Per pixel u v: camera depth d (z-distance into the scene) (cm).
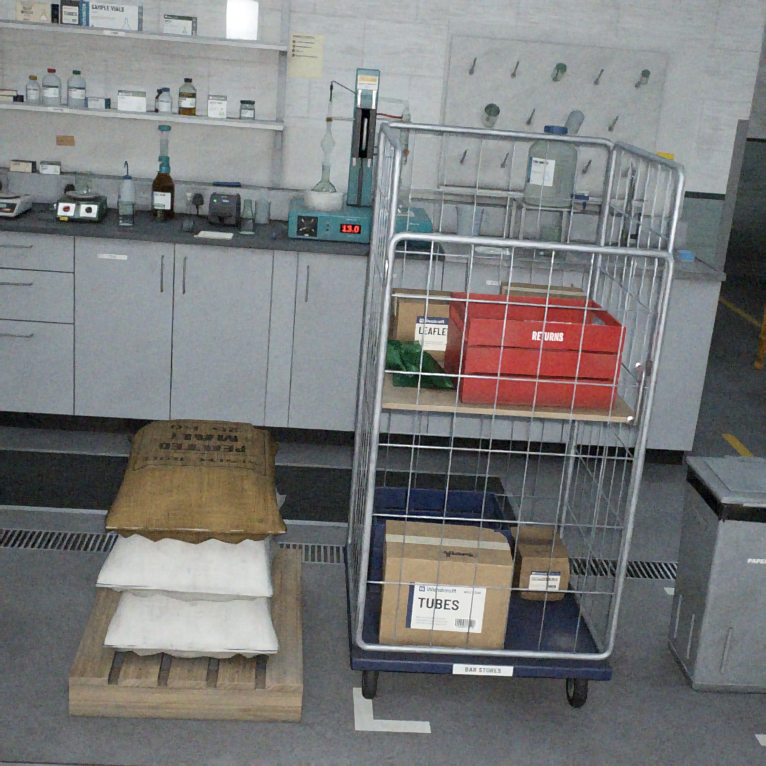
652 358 280.0
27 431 482.9
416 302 317.3
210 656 298.6
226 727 293.1
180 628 296.7
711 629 321.4
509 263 464.0
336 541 404.4
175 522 286.7
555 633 318.7
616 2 502.8
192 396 477.8
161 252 458.8
